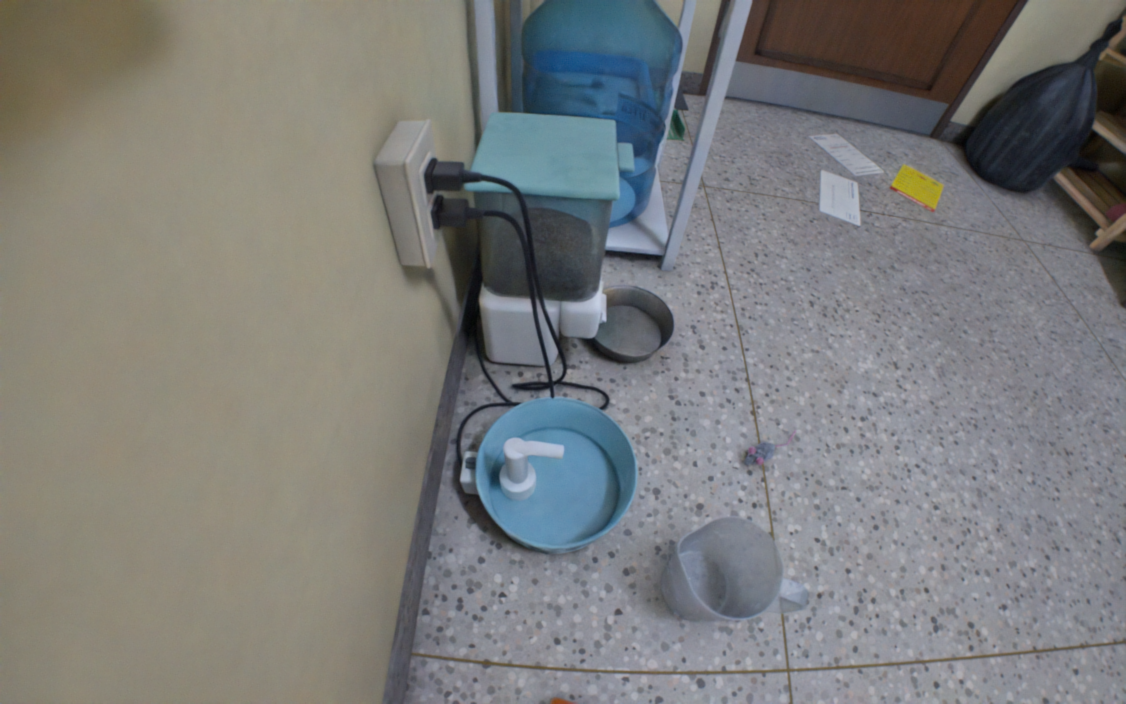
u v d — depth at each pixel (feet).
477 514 2.024
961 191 3.891
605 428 2.070
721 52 1.802
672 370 2.505
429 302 1.779
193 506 0.576
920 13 3.533
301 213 0.814
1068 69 3.194
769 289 2.898
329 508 1.019
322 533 0.984
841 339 2.687
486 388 2.398
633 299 2.704
